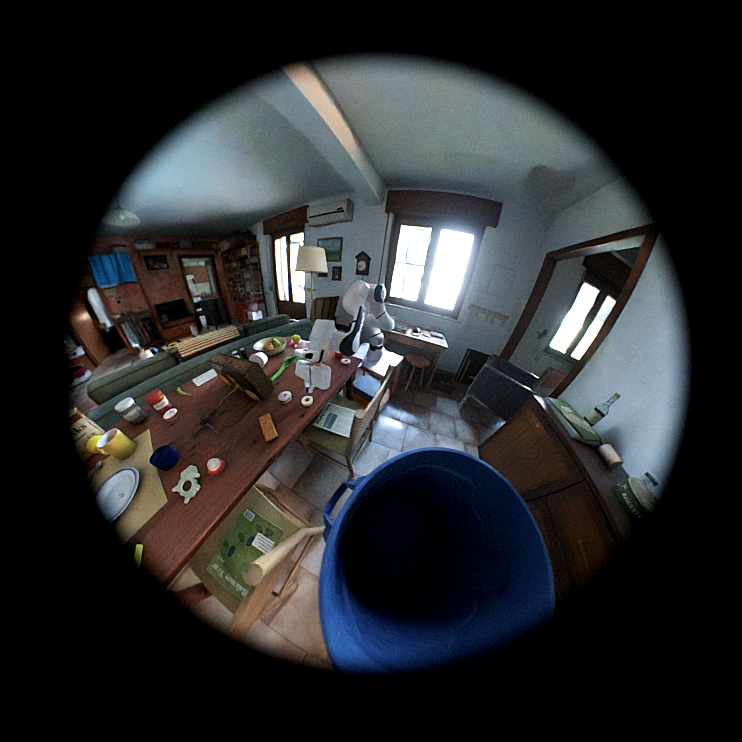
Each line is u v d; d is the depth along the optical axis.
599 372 0.401
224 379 0.469
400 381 1.968
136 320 1.113
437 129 0.375
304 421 0.460
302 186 1.141
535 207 0.715
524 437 0.581
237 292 2.920
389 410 1.480
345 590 0.158
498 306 1.504
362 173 0.800
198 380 0.470
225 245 2.263
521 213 0.844
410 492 0.688
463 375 2.076
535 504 0.331
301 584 0.277
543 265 0.930
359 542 0.505
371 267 1.874
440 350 1.556
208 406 0.385
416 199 1.165
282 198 1.338
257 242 2.182
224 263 2.666
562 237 0.630
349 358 0.896
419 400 1.676
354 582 0.228
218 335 0.697
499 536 0.239
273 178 0.888
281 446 0.361
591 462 0.225
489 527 0.288
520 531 0.194
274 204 1.456
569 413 0.427
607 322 0.360
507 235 1.047
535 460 0.449
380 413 1.428
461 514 0.411
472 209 1.022
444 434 1.269
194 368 0.505
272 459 0.326
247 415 0.415
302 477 0.781
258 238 2.167
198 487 0.176
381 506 0.697
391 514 0.648
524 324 1.299
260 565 0.082
